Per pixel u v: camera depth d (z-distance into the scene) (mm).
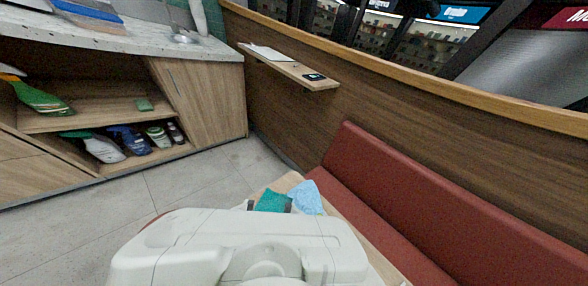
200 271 86
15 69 686
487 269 612
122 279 79
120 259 82
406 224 768
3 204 868
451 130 557
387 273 401
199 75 980
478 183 571
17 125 724
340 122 880
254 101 1533
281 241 105
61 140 881
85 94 924
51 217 892
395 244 755
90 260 798
